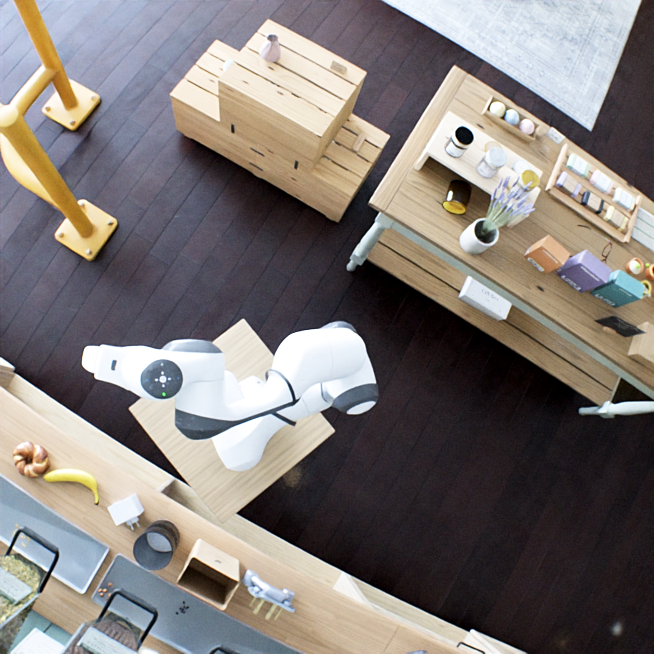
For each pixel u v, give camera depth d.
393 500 2.528
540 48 3.130
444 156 1.779
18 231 2.483
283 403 1.089
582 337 1.896
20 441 1.506
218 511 1.648
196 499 2.290
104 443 2.272
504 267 1.895
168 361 0.916
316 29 2.916
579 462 2.696
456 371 2.681
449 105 1.981
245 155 2.522
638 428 2.782
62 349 2.424
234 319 2.568
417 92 2.931
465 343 2.713
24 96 2.198
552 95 3.072
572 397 2.752
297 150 2.228
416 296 2.718
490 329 2.500
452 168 1.785
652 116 3.189
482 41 3.067
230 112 2.214
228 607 1.512
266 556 1.558
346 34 2.937
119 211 2.575
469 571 2.518
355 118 2.433
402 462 2.566
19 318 2.416
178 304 2.541
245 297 2.593
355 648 1.541
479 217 1.914
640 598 2.617
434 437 2.609
